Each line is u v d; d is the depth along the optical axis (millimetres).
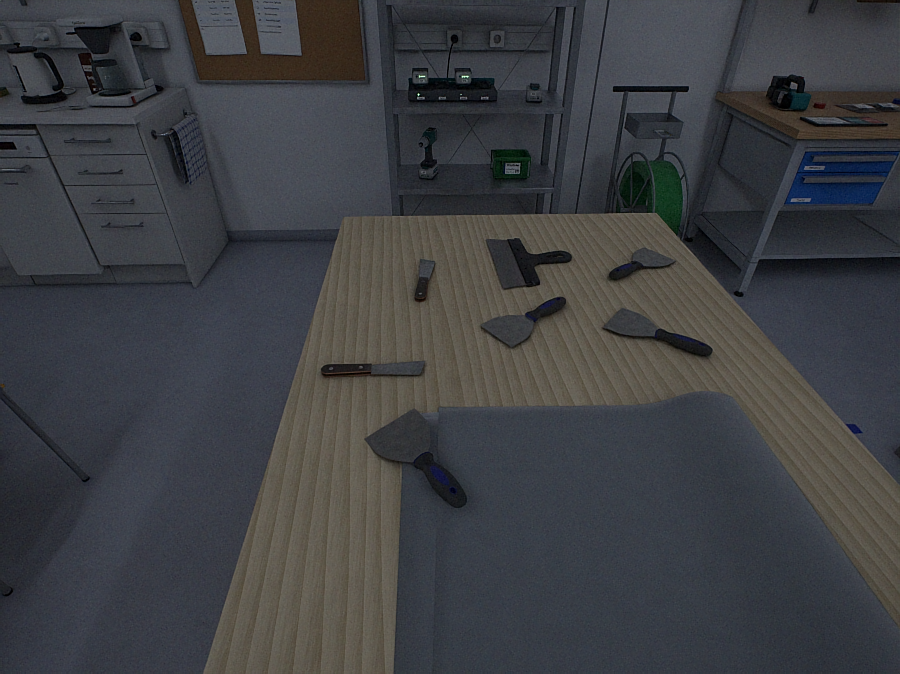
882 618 591
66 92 2639
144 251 2698
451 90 2514
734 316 1158
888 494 777
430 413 901
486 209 3287
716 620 622
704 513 734
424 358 1024
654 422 882
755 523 696
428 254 1377
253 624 616
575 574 668
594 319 1141
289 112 2874
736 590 646
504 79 2838
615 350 1052
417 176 2825
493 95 2527
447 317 1140
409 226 1517
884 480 798
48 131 2324
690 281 1280
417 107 2436
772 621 608
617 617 625
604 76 2859
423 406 915
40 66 2389
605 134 3049
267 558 683
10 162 2377
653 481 786
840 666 552
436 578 662
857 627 574
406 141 3005
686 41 2778
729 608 631
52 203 2502
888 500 768
